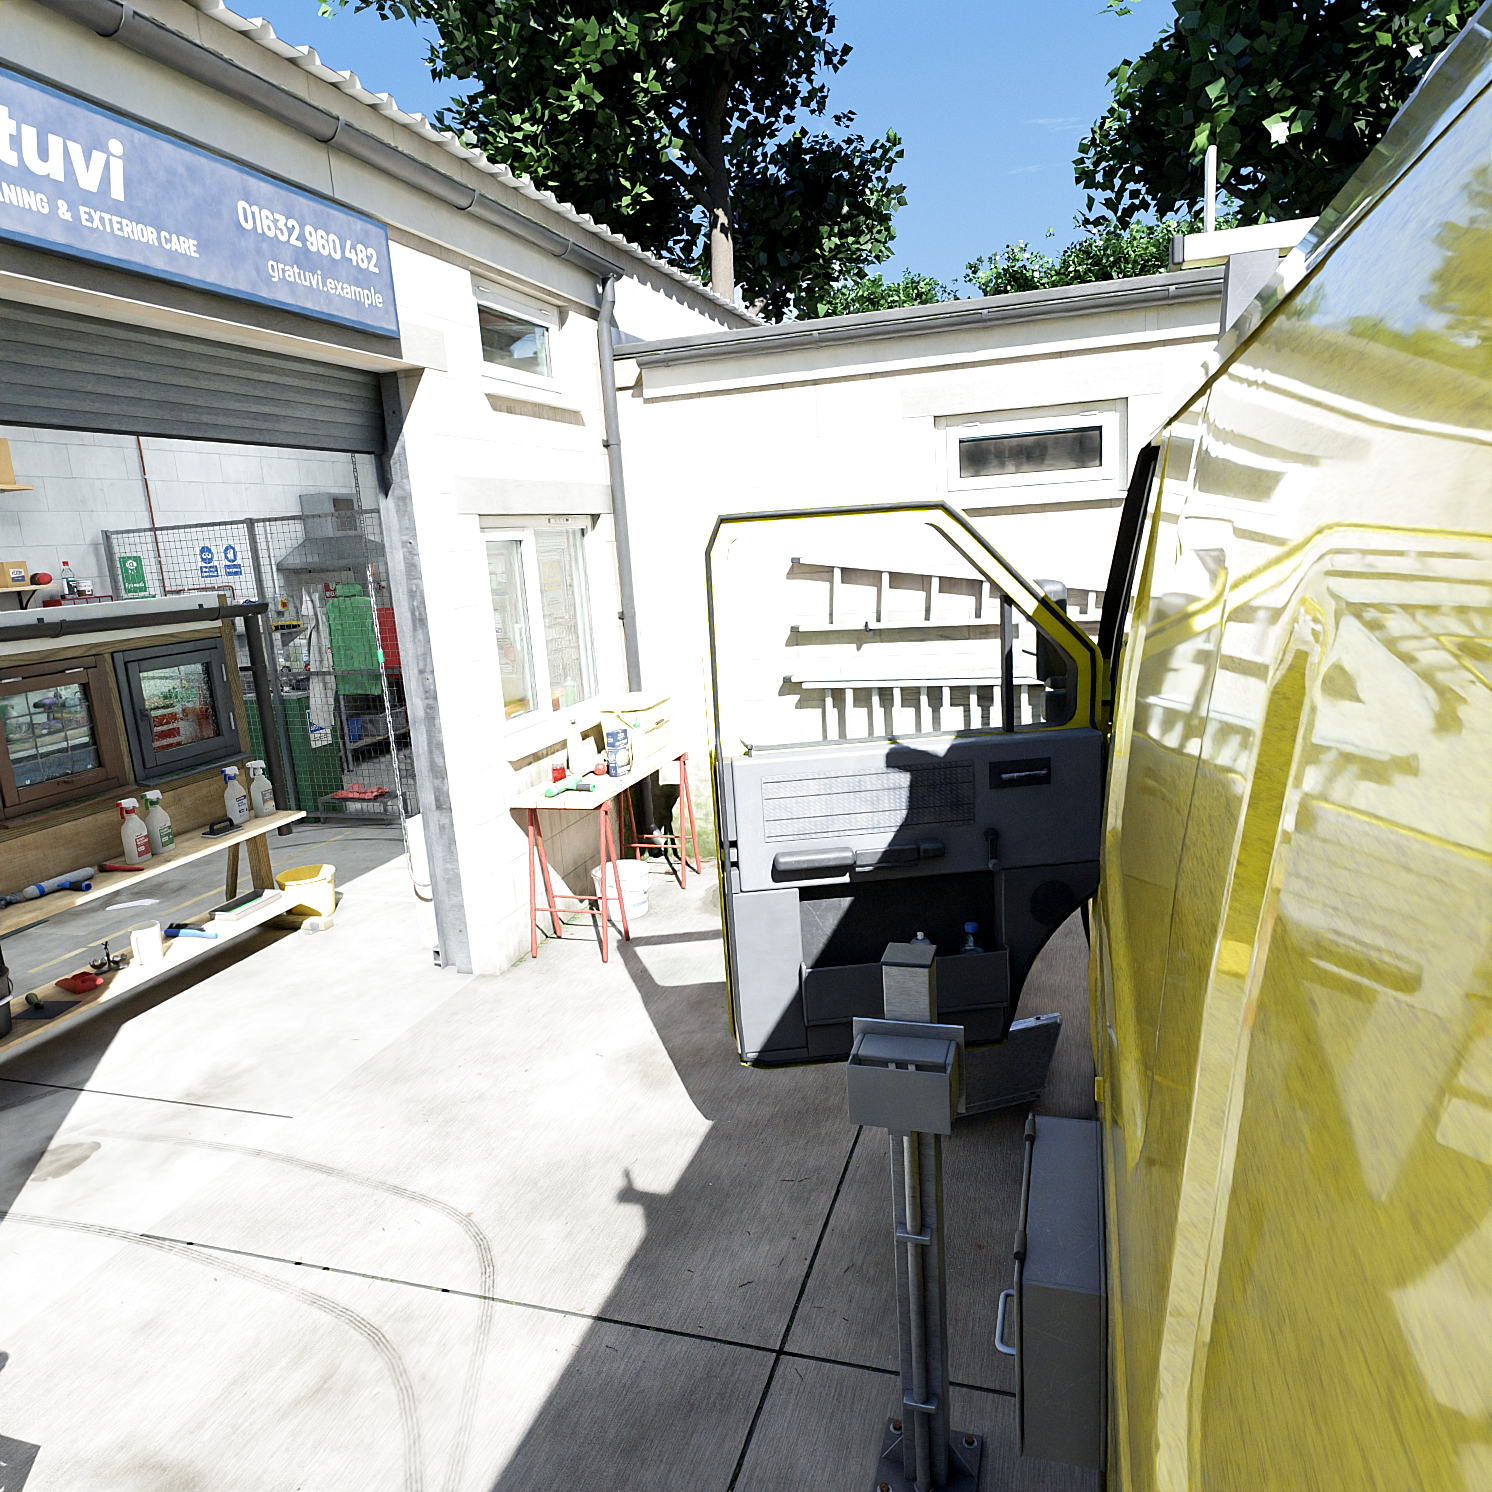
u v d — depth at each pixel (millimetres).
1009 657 2645
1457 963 259
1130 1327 721
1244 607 582
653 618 5759
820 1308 2453
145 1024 4250
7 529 6715
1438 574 280
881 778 2618
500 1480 2056
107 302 2739
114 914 5658
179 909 5670
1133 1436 660
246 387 3458
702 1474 2040
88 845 4321
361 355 3678
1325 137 9874
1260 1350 394
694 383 5382
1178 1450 538
